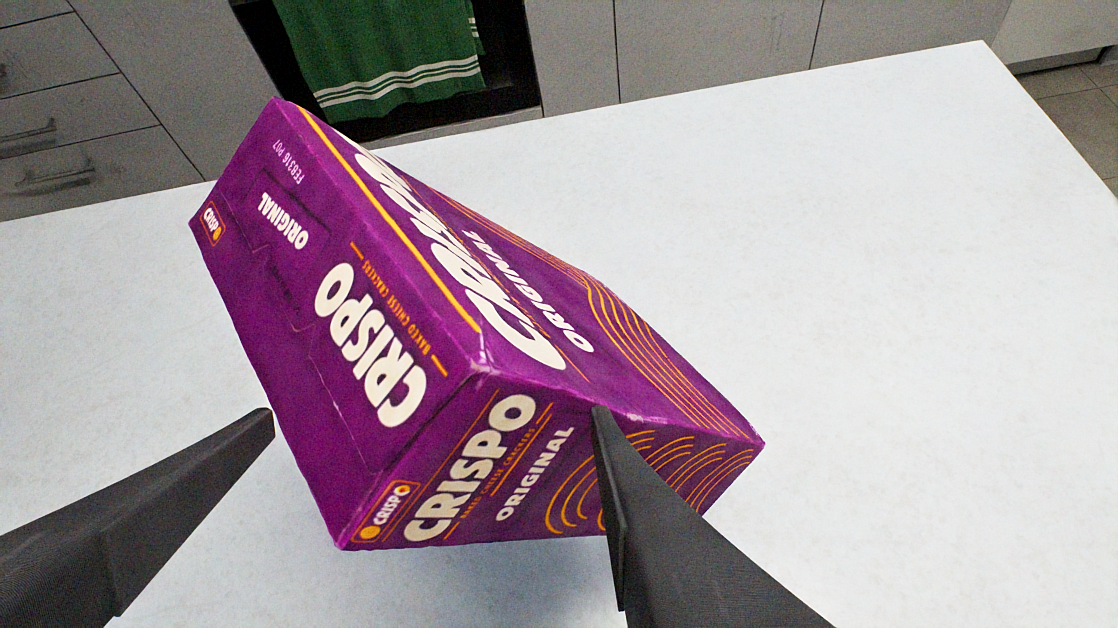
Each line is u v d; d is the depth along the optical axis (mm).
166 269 663
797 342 529
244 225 224
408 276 171
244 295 213
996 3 1605
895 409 488
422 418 154
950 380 495
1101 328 503
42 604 99
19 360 620
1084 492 438
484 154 700
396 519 167
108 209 727
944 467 460
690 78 1660
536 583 450
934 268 552
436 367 156
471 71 1474
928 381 497
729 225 605
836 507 454
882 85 686
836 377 508
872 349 517
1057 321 511
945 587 417
